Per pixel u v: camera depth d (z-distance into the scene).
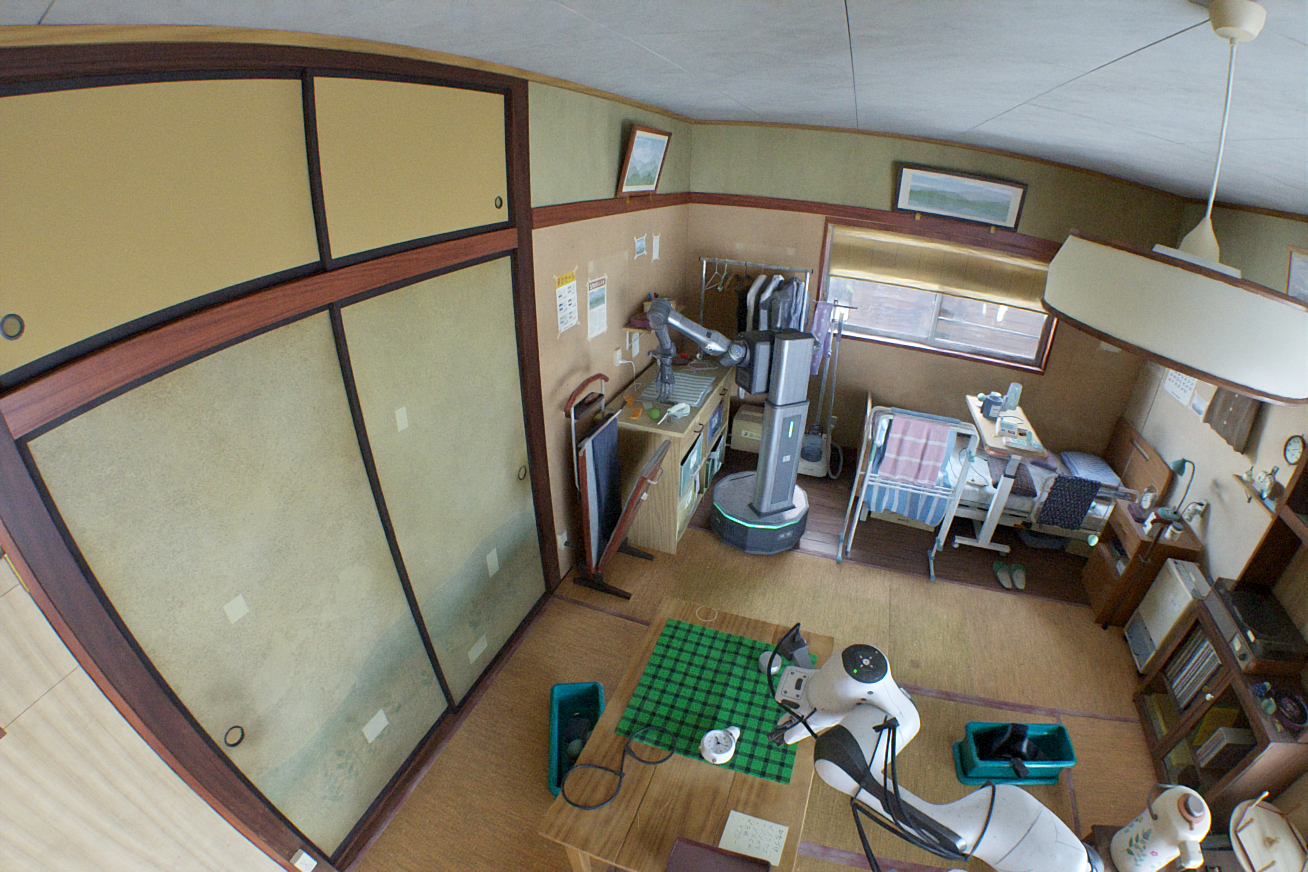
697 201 3.666
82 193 0.583
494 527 2.165
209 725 0.991
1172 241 2.615
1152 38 0.585
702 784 1.214
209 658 1.002
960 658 2.371
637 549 3.055
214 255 0.894
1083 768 1.743
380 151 1.220
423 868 1.458
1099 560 2.609
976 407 3.245
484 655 2.227
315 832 1.332
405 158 1.311
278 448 1.166
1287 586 1.408
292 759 1.259
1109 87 0.950
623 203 2.651
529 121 1.781
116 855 0.656
